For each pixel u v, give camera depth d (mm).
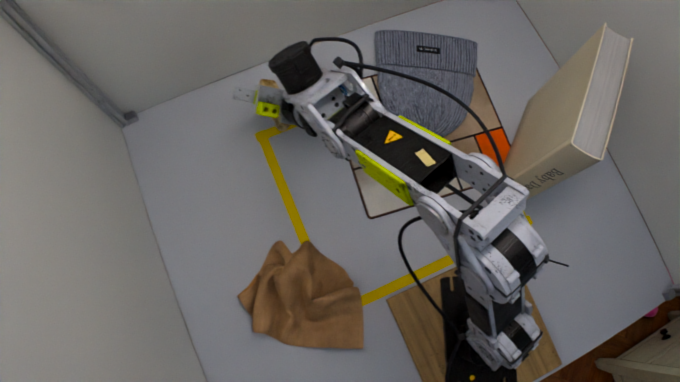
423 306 760
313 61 580
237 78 886
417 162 455
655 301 778
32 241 396
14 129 436
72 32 591
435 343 744
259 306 726
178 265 789
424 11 934
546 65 905
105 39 637
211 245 800
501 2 945
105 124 764
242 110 868
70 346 387
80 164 587
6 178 389
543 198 830
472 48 887
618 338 1486
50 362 345
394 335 763
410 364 750
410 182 438
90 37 618
